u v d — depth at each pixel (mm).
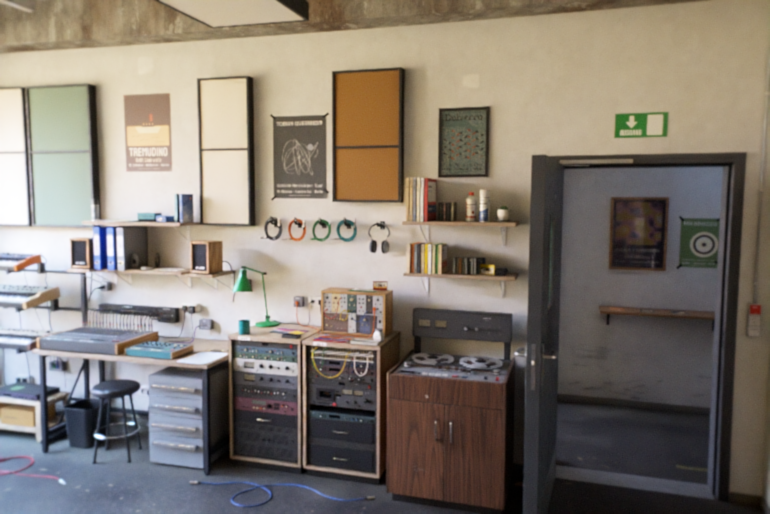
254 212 4702
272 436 4285
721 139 3792
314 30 4393
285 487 4068
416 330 4257
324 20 4176
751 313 3785
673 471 4360
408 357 4185
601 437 4958
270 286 4730
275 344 4221
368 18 4097
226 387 4551
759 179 3754
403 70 4272
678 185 5427
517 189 4153
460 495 3710
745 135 3756
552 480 3994
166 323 5019
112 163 5038
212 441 4396
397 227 4409
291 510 3772
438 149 4262
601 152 3987
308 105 4523
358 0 4099
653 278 5545
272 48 4566
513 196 4164
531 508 3240
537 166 3092
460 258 4084
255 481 4153
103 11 4652
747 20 3706
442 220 4087
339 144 4409
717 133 3796
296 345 4177
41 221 5197
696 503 3910
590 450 4700
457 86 4210
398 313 4459
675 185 5434
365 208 4465
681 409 5564
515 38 4079
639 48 3878
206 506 3821
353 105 4352
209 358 4285
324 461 4185
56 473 4285
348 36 4396
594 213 5639
